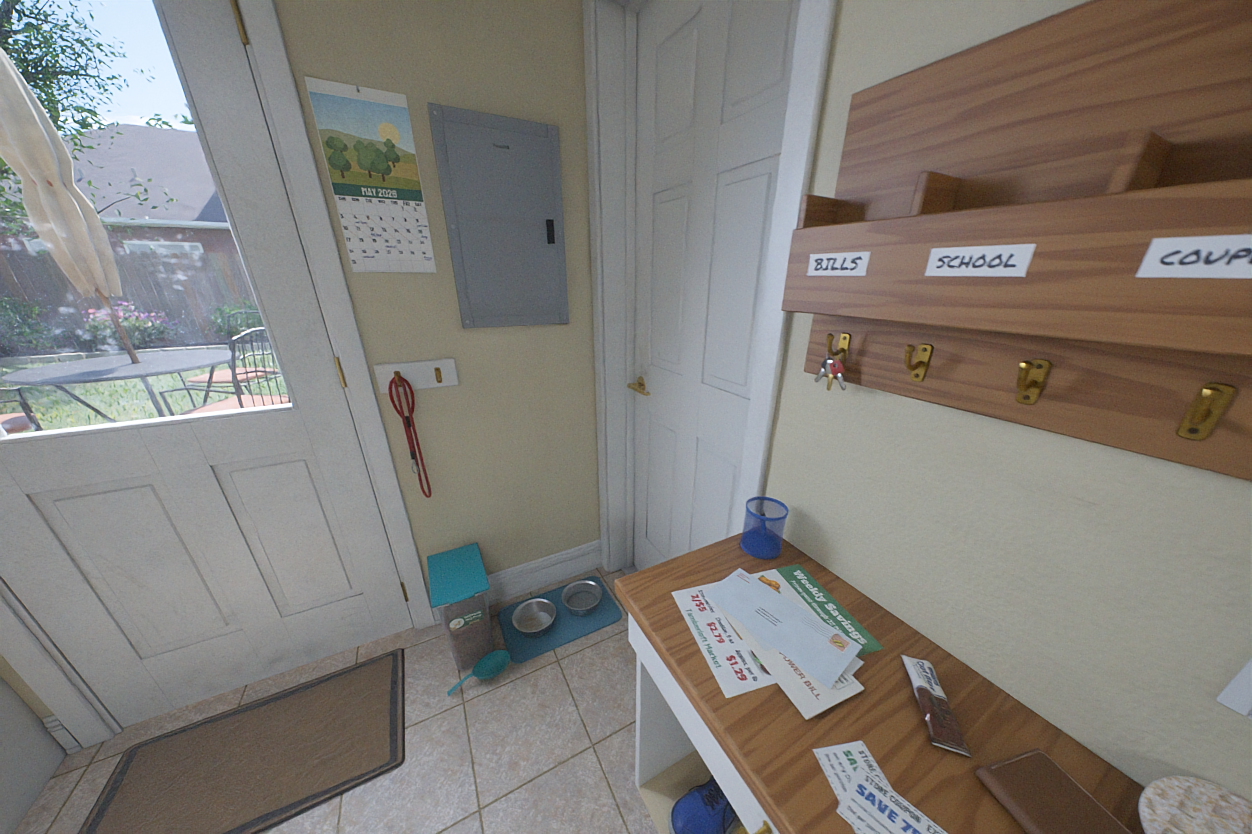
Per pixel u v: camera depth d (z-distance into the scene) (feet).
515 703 4.316
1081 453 1.421
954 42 1.510
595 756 3.846
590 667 4.722
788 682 1.772
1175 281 0.996
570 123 4.045
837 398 2.229
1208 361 1.126
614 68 3.837
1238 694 1.205
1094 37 1.191
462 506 4.931
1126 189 1.060
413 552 4.778
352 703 4.268
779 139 2.681
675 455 4.680
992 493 1.677
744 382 3.429
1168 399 1.200
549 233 4.147
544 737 4.000
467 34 3.430
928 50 1.584
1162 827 1.261
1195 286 0.972
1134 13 1.122
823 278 1.834
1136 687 1.407
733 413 3.607
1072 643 1.539
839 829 1.313
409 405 4.085
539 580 5.870
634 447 5.544
